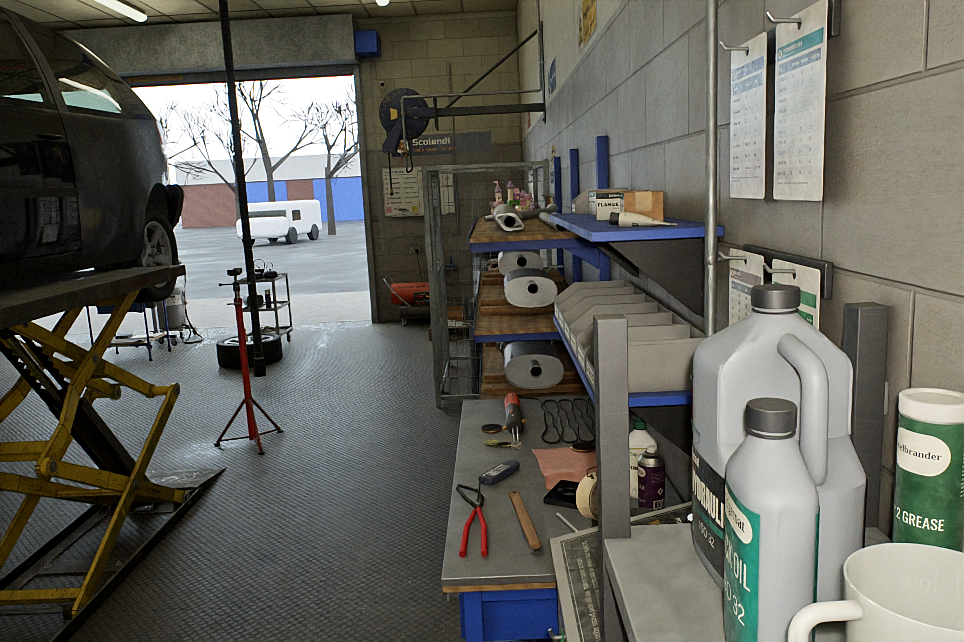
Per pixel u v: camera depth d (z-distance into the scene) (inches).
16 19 134.59
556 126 185.08
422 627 113.06
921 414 23.24
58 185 131.30
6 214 117.02
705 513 30.55
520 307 123.92
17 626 118.35
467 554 63.76
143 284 144.18
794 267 40.39
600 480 34.05
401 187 372.57
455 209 374.77
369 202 374.01
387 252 378.84
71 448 205.75
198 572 133.19
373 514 153.96
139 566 136.42
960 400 23.59
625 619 29.07
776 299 28.20
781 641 22.83
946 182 28.31
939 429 23.00
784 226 44.29
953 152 27.79
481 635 62.17
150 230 179.91
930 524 23.59
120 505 133.61
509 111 218.34
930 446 23.21
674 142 69.38
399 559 134.48
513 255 160.30
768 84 45.70
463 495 73.02
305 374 278.86
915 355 30.99
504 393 126.51
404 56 362.18
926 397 24.08
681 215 68.11
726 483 25.10
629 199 64.32
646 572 31.31
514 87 364.25
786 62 40.12
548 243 110.65
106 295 130.17
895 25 31.28
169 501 156.20
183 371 293.79
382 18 359.20
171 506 162.18
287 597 123.43
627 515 34.24
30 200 123.18
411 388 251.52
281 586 127.04
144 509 161.25
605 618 35.15
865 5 33.65
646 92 80.35
